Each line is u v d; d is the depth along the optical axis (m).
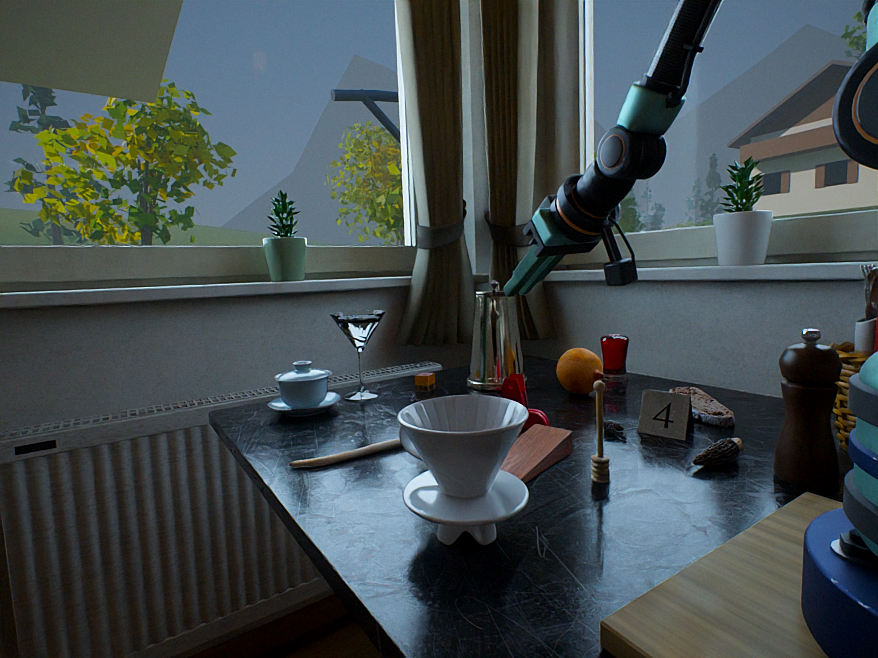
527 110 1.386
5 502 0.892
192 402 1.095
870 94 0.255
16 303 0.928
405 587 0.362
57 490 0.932
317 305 1.315
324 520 0.465
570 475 0.545
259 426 0.768
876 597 0.242
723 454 0.551
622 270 0.478
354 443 0.675
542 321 1.431
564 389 0.931
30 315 0.972
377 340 1.427
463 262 1.455
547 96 1.610
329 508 0.489
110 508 0.983
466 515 0.387
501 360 0.934
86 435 0.951
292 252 1.251
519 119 1.377
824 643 0.264
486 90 1.465
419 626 0.321
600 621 0.296
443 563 0.390
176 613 1.065
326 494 0.520
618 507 0.469
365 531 0.443
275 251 1.241
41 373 0.987
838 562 0.271
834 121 0.274
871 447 0.257
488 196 1.637
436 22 1.346
